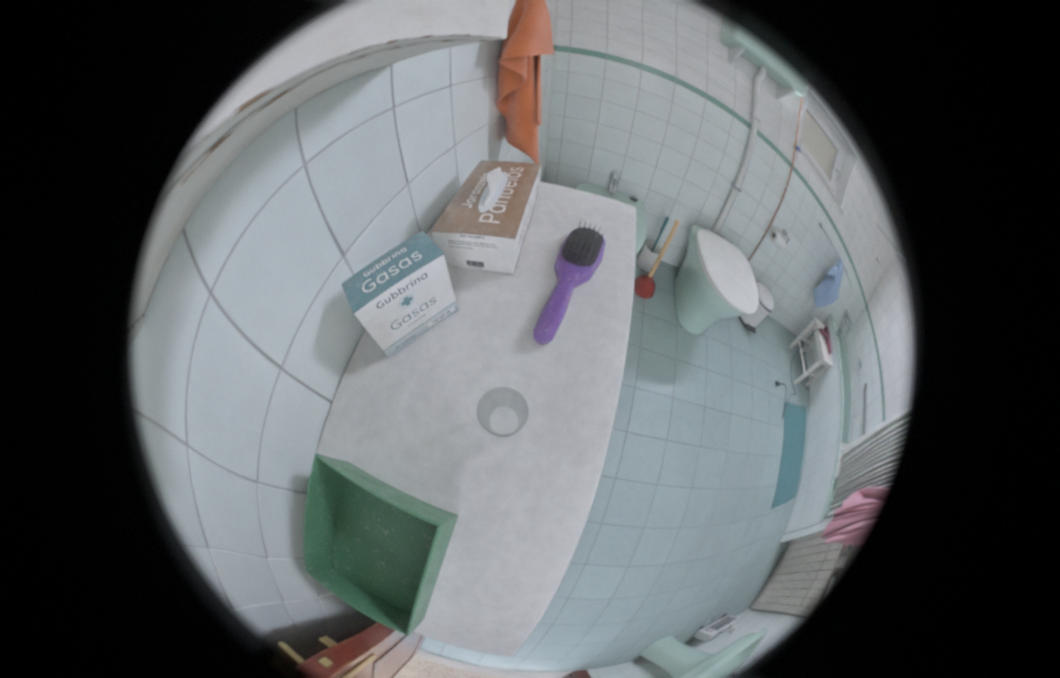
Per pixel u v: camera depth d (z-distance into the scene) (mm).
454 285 401
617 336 372
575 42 405
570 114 891
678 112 634
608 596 752
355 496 264
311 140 124
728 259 958
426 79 207
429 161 363
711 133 636
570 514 275
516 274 412
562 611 723
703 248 973
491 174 370
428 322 355
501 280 406
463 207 377
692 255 1086
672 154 888
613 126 882
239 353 140
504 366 350
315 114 94
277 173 108
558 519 272
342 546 225
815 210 419
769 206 766
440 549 215
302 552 195
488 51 249
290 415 235
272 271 169
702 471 1006
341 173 205
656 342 1285
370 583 203
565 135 1016
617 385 343
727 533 823
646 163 1008
